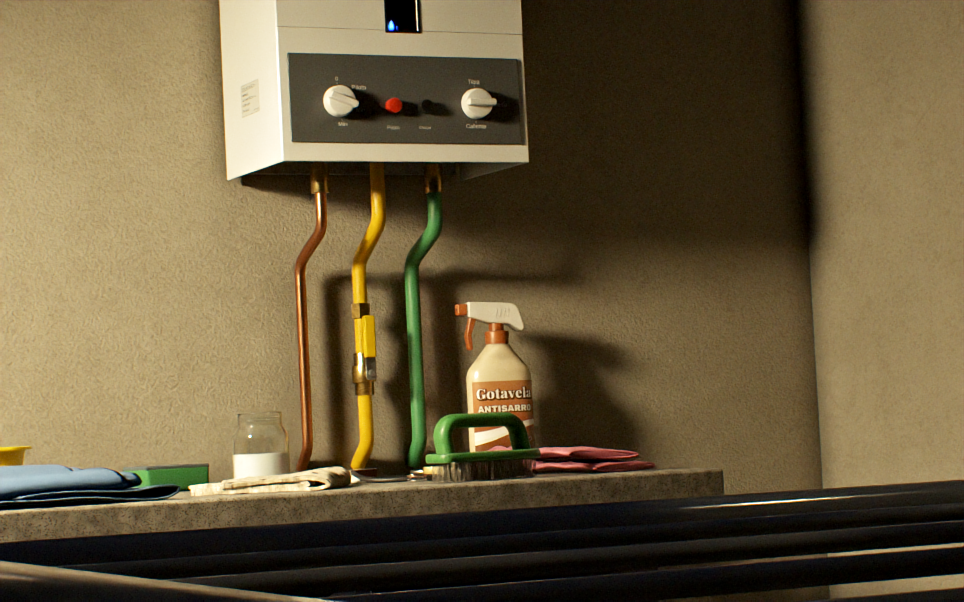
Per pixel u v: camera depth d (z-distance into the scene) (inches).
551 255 135.76
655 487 112.31
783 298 142.41
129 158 125.21
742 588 16.86
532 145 135.77
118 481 103.14
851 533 21.21
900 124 134.73
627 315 137.64
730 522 24.50
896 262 135.34
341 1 121.35
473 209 133.81
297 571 18.91
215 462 126.00
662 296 138.76
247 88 123.71
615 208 137.83
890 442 136.22
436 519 26.55
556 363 135.37
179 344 125.63
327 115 120.40
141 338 124.75
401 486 107.67
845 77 139.60
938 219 131.67
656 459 137.74
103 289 124.05
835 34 140.46
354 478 119.77
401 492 106.59
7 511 98.81
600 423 136.31
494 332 130.13
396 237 131.60
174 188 126.18
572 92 137.18
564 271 136.05
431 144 122.95
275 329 128.06
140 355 124.65
